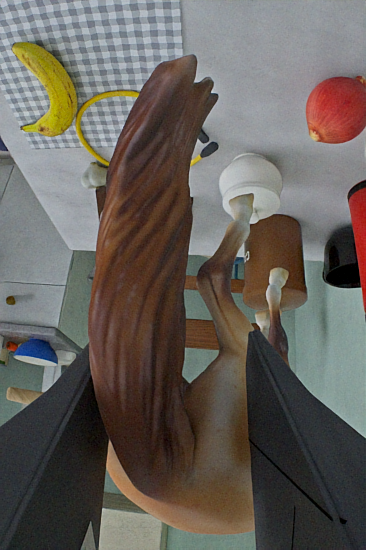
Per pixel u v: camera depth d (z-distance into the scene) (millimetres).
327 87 338
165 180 74
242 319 115
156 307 66
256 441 79
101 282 66
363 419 808
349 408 906
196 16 318
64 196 620
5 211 1445
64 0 301
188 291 1721
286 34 325
